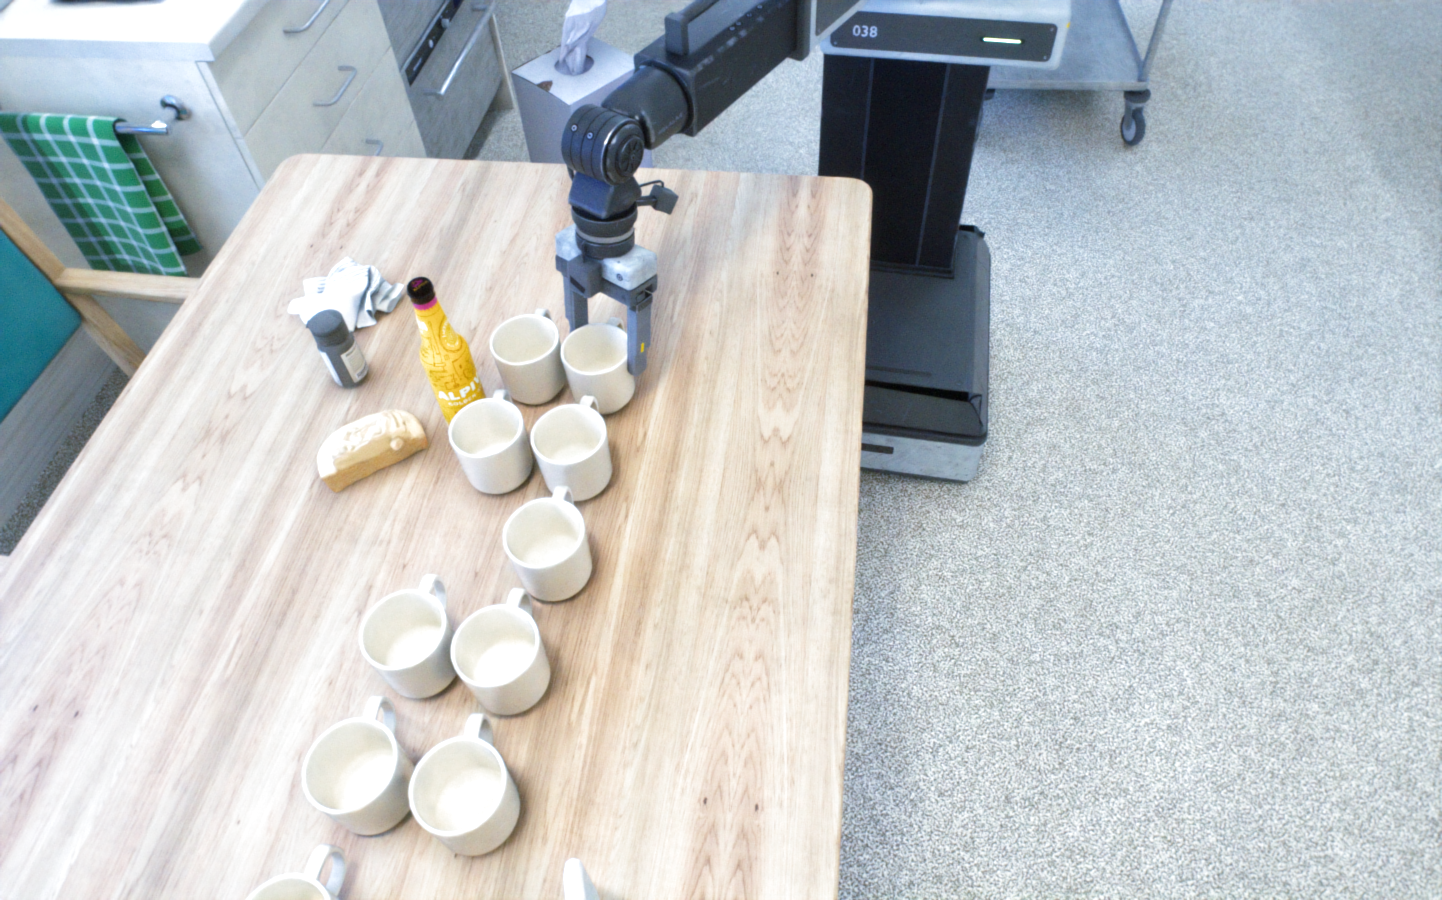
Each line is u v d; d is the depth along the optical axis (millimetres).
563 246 1015
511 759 871
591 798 846
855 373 1154
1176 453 1984
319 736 893
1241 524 1868
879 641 1747
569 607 969
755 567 989
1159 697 1653
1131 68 2624
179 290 1452
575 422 1048
